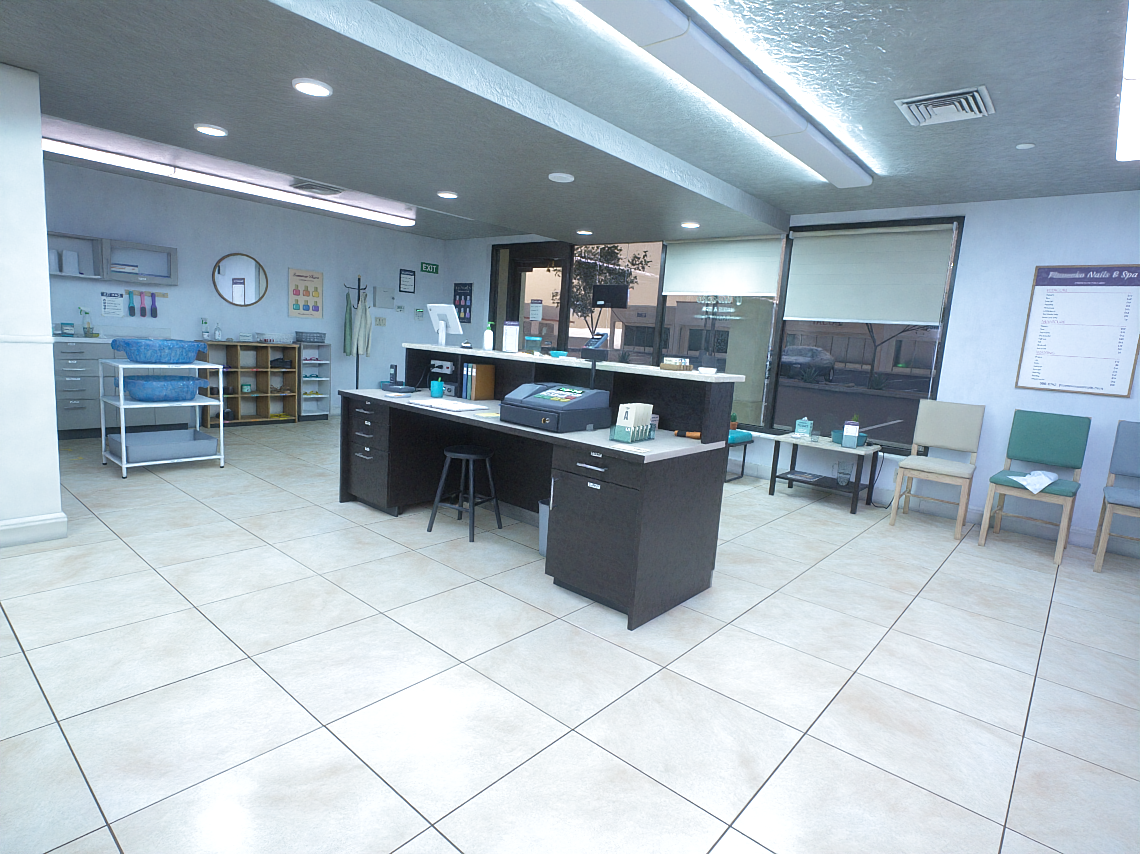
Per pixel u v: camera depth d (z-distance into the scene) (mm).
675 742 1890
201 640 2282
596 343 3372
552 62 2729
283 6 2086
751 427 5929
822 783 1756
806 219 5388
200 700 1932
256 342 6789
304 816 1512
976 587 3379
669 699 2116
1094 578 3663
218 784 1595
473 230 7571
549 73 2847
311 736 1802
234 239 6586
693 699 2126
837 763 1846
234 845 1416
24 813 1463
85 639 2234
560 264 7460
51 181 5405
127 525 3413
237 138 3703
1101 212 4128
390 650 2305
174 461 4540
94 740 1723
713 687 2209
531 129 3160
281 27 2232
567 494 2828
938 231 4804
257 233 6752
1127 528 4146
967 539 4287
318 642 2326
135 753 1684
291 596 2691
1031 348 4415
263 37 2323
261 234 6785
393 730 1854
